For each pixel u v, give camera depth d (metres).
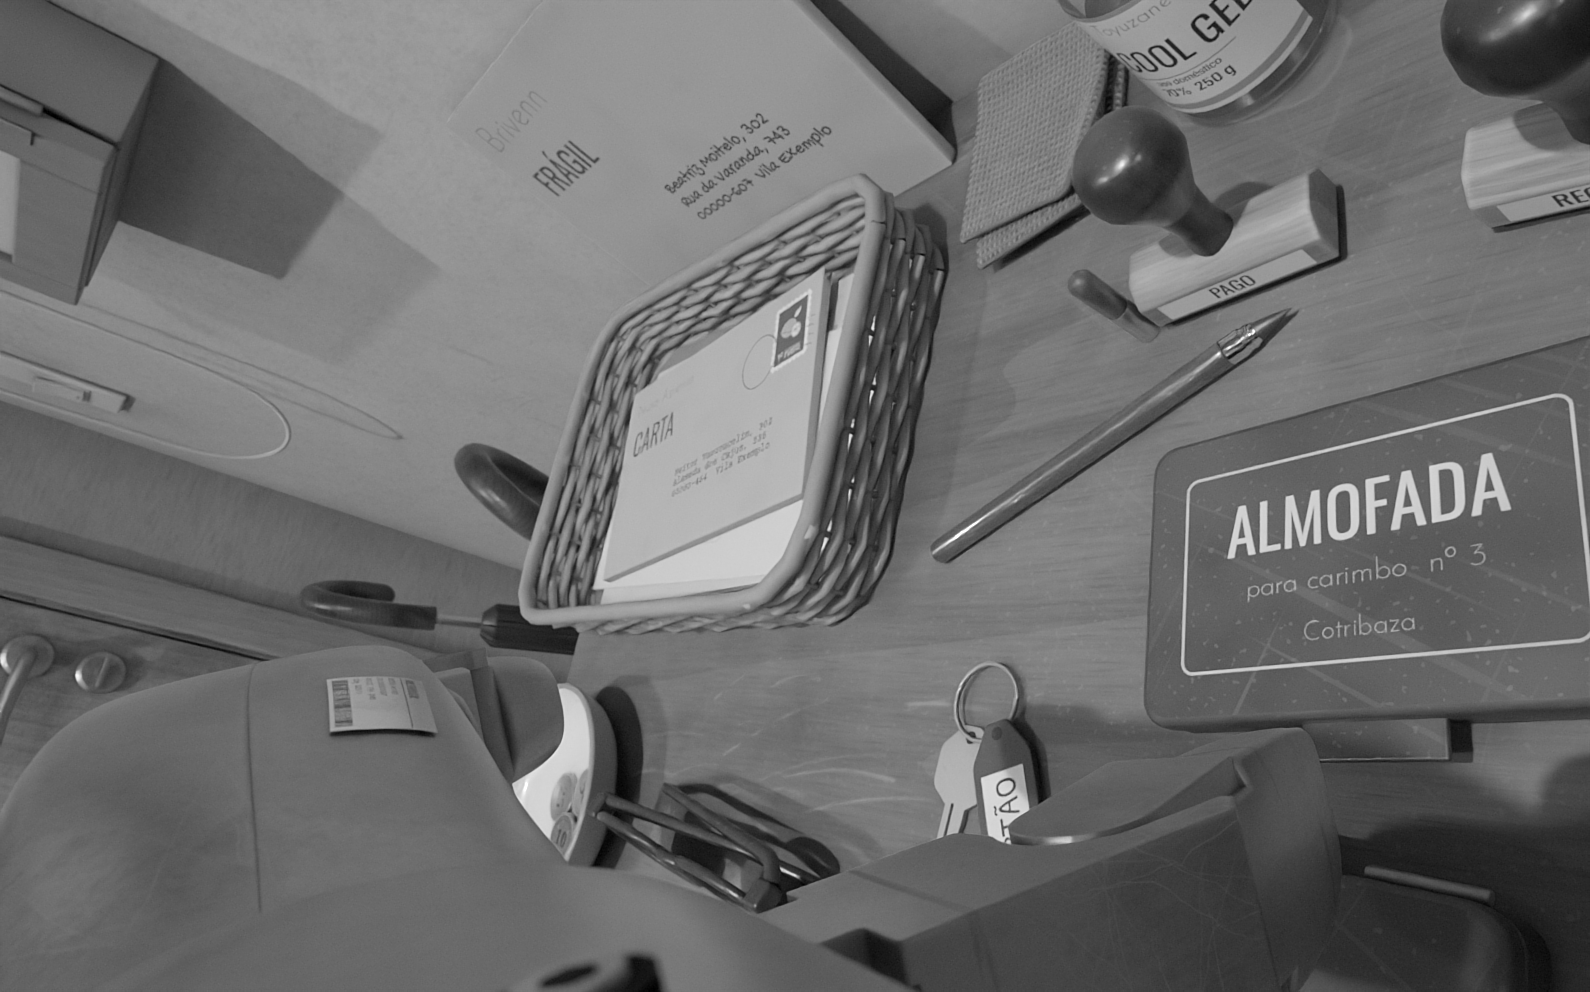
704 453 0.527
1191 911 0.087
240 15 0.529
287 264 0.782
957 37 0.456
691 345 0.618
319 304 0.838
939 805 0.346
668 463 0.556
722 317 0.582
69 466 1.299
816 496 0.384
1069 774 0.309
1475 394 0.236
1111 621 0.316
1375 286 0.285
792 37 0.437
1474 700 0.215
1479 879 0.219
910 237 0.434
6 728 1.228
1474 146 0.252
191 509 1.371
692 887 0.439
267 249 0.765
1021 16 0.439
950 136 0.480
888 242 0.423
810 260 0.506
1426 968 0.202
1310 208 0.285
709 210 0.552
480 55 0.524
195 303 0.882
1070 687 0.320
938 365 0.428
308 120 0.603
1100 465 0.341
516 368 0.887
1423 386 0.246
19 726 1.235
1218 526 0.277
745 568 0.473
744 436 0.500
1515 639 0.213
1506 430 0.228
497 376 0.911
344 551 1.477
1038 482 0.349
